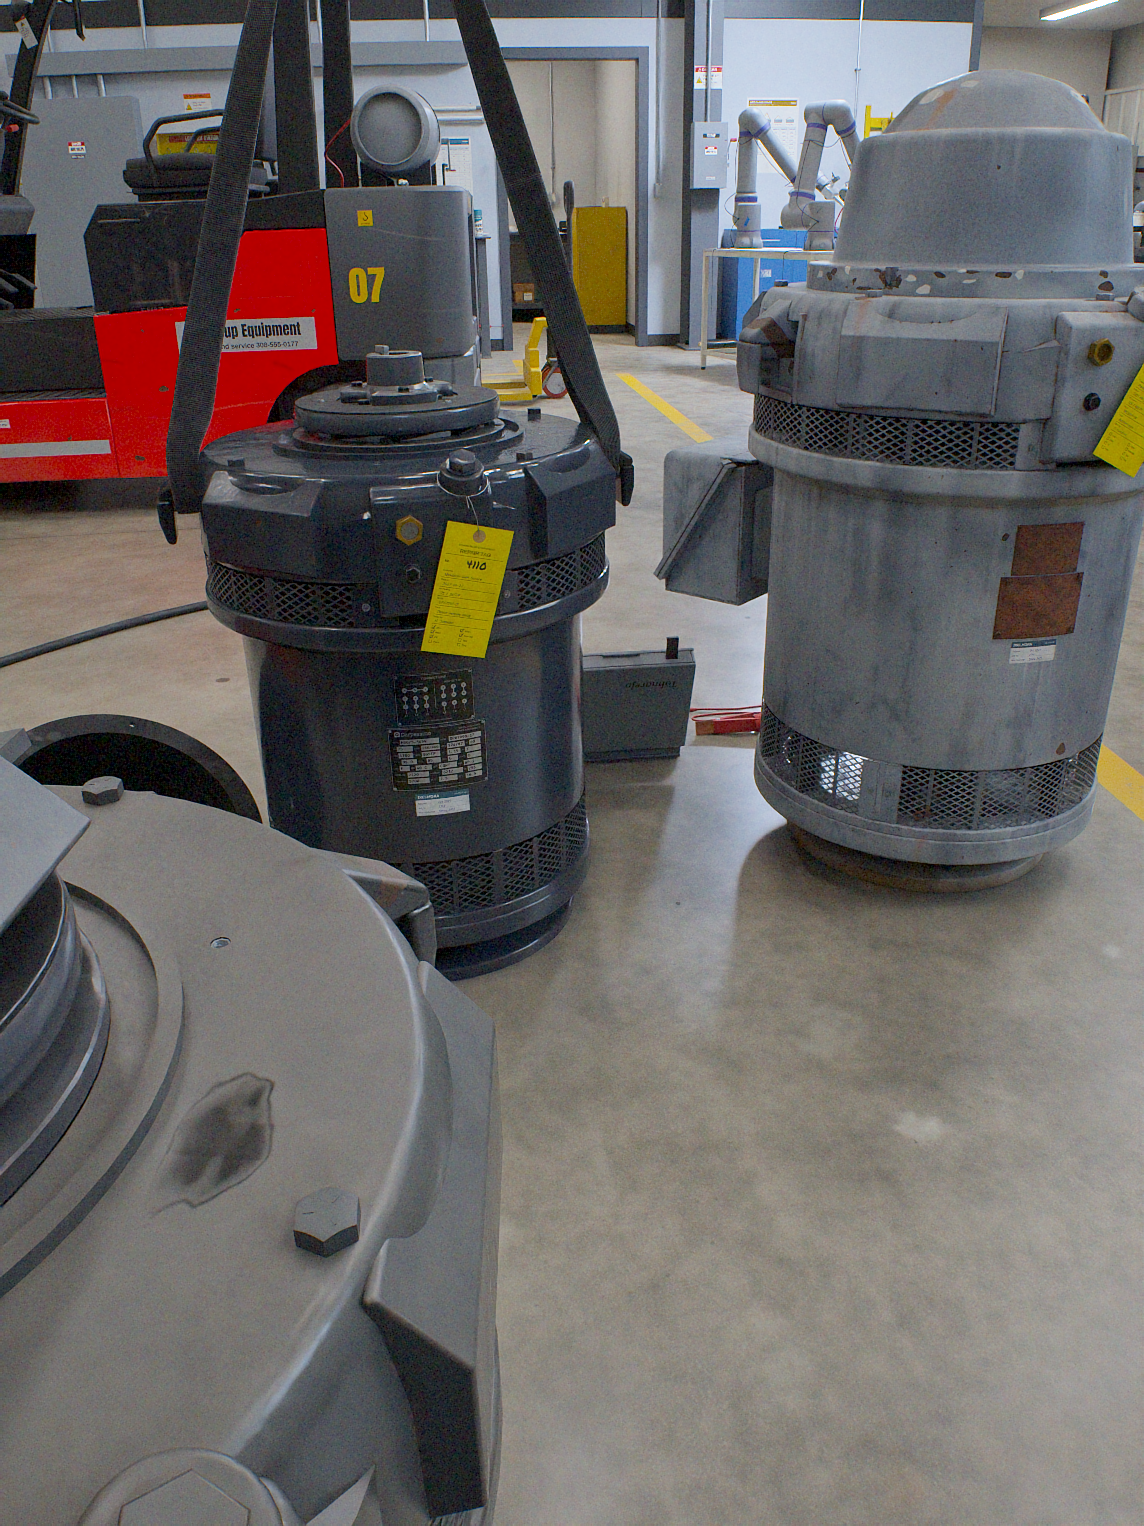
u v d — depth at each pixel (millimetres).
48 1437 285
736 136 9014
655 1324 1118
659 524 4030
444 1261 366
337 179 4807
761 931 1737
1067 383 1375
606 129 11285
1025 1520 929
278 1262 336
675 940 1720
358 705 1431
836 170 9200
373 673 1409
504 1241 1215
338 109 4692
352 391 1471
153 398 4133
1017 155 1398
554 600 1428
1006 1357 1071
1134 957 1652
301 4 3647
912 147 1454
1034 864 1882
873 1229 1218
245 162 1341
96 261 3939
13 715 2567
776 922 1758
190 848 564
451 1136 414
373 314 4042
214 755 1768
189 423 1425
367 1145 380
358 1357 324
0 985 377
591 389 1530
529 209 1432
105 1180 361
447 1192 391
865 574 1608
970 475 1449
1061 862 1900
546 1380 1064
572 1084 1438
